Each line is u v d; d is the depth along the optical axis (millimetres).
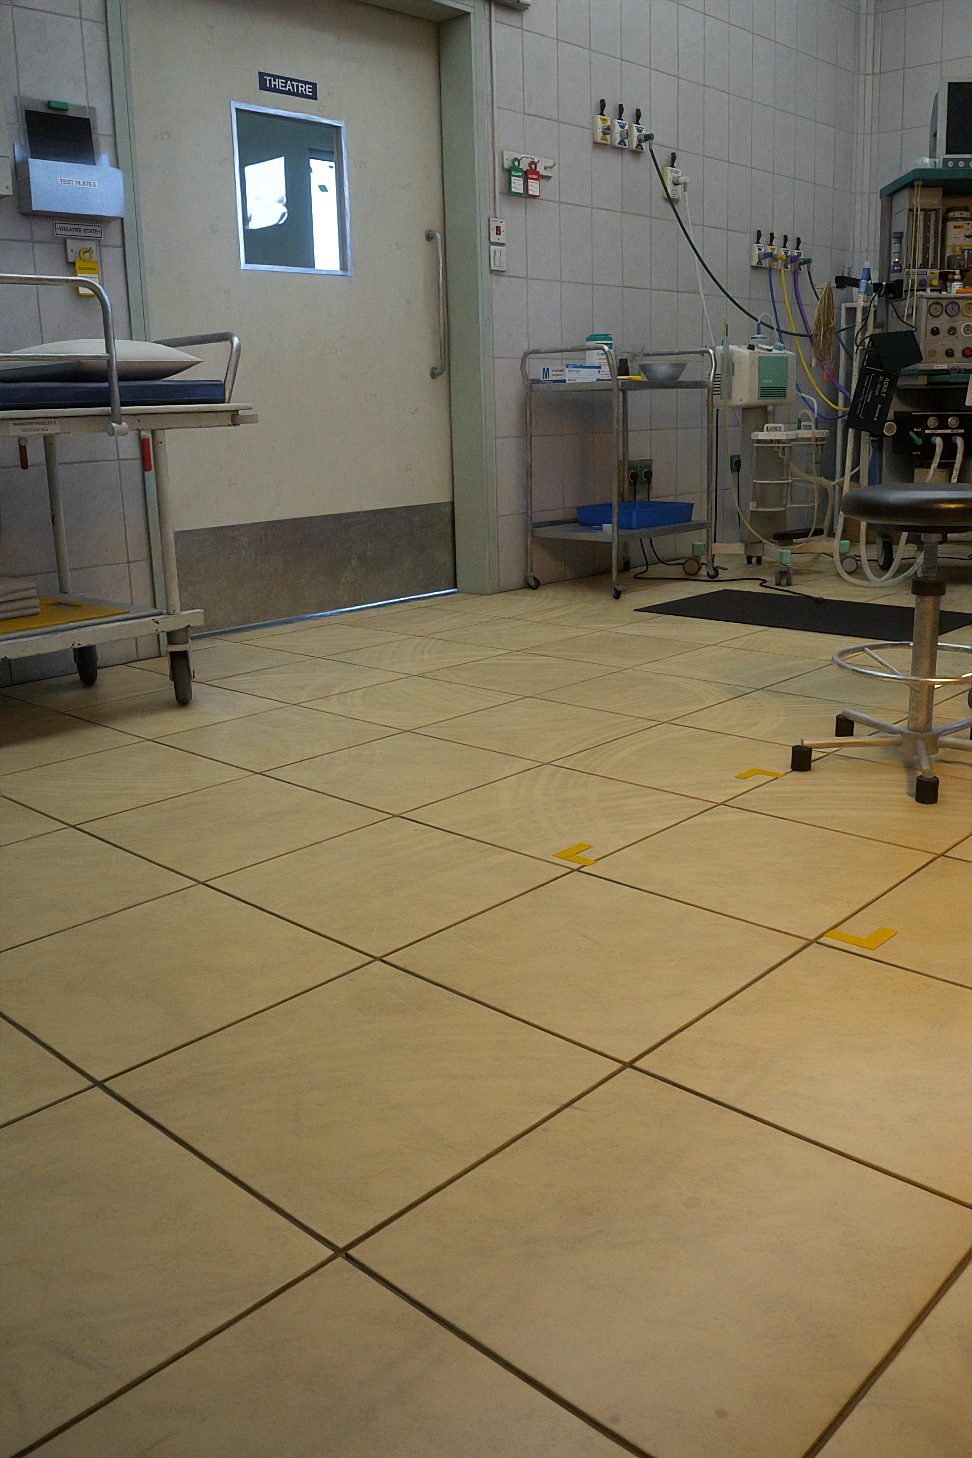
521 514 4816
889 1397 872
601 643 3719
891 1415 856
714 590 4702
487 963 1603
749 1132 1211
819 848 1978
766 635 3778
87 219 3310
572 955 1619
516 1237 1066
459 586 4818
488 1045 1395
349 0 4009
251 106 3805
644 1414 867
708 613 4165
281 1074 1344
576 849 2003
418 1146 1205
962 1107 1238
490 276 4482
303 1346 943
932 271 4620
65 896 1863
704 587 4784
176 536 3870
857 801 2201
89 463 3440
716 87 5312
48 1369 920
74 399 2674
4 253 3158
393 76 4199
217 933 1717
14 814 2259
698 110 5242
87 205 3226
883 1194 1106
